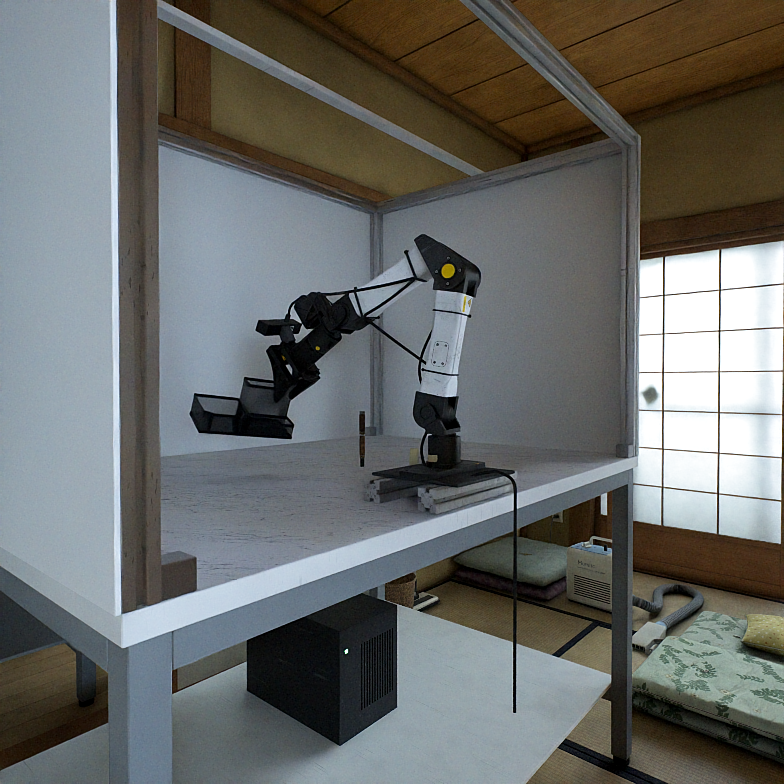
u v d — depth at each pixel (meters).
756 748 1.697
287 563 0.684
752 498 3.026
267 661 1.574
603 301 1.741
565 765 1.669
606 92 3.107
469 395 2.060
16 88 0.688
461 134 3.310
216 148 1.734
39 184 0.641
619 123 1.557
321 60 2.506
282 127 2.352
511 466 1.464
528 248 1.901
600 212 1.743
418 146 1.745
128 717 0.549
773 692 1.847
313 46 2.471
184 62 2.015
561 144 3.663
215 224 1.779
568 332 1.814
